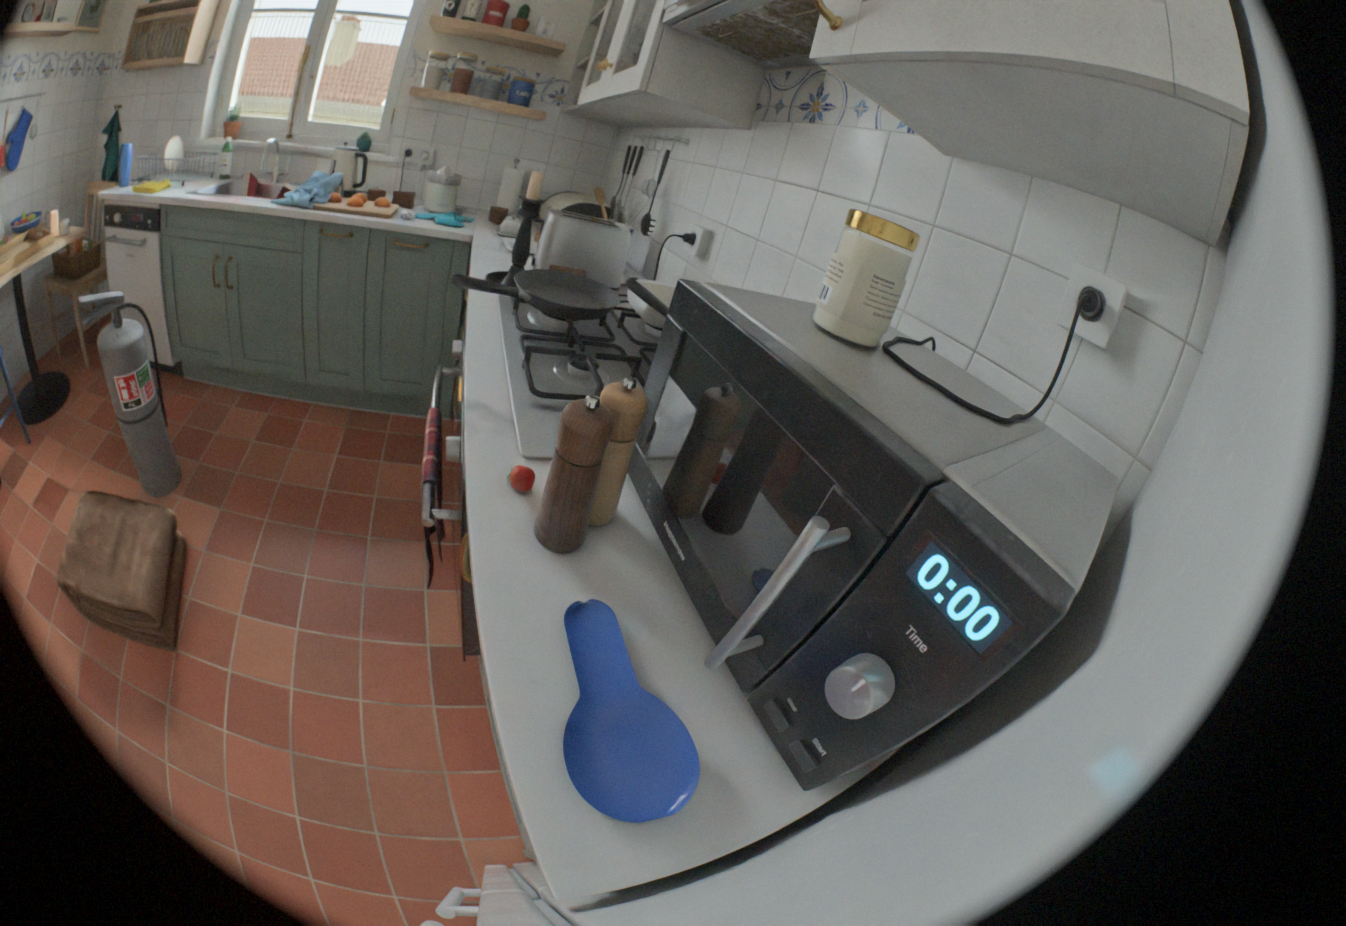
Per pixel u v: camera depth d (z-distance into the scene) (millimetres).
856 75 420
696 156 1347
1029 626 106
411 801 421
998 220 479
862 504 224
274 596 768
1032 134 310
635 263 1697
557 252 1212
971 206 523
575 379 738
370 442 1562
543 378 717
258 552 863
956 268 546
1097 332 311
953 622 145
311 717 506
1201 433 94
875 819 92
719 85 1009
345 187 1580
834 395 274
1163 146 140
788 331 387
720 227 1178
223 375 1390
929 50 281
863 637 192
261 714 420
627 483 535
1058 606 97
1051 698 77
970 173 523
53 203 602
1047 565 124
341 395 1660
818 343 377
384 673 740
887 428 243
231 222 1171
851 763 153
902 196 649
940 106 388
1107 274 317
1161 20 72
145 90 1006
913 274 621
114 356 585
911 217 630
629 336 960
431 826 373
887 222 362
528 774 175
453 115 1847
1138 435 250
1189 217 171
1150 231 252
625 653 291
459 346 900
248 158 1500
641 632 330
